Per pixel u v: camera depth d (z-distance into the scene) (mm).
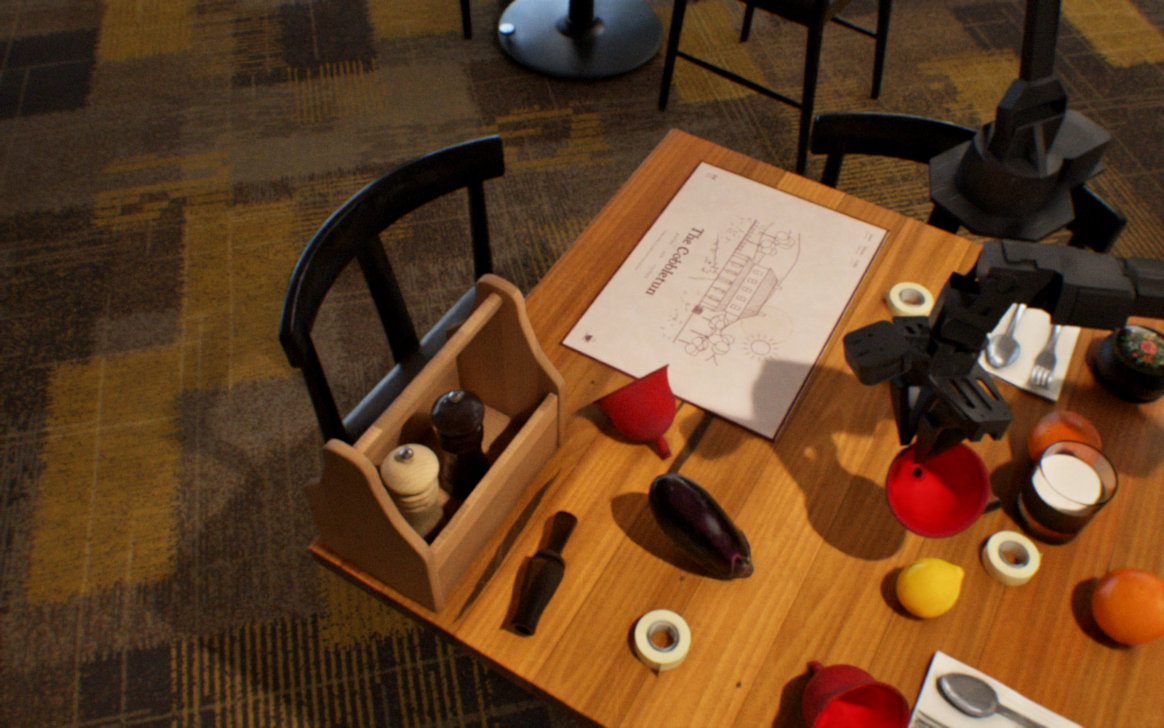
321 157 2595
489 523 1044
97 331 2200
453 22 3008
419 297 2291
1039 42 1279
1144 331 1215
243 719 1669
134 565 1843
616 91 2811
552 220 2468
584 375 1215
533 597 991
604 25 2966
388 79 2817
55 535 1877
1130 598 967
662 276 1323
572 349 1239
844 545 1076
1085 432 1088
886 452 1155
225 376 2130
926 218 2507
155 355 2161
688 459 1141
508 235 2429
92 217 2431
